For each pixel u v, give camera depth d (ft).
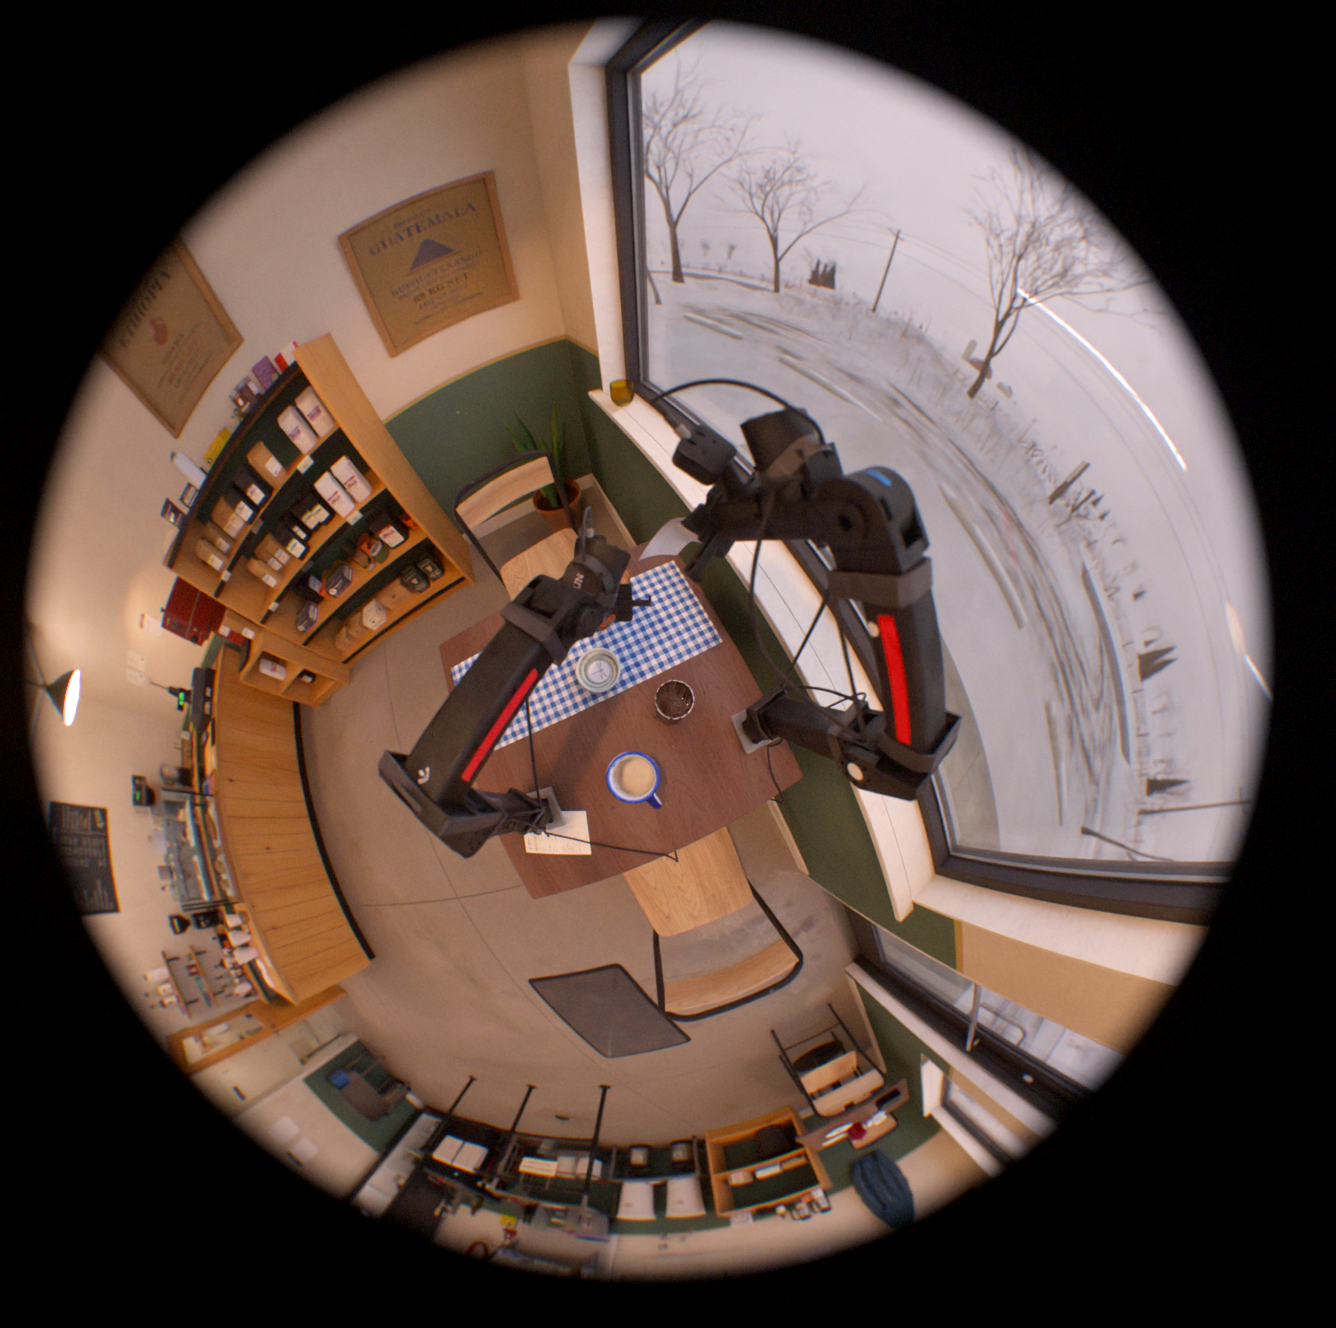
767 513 0.722
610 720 2.137
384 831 3.775
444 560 5.069
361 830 3.709
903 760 0.662
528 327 2.393
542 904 3.571
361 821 3.778
